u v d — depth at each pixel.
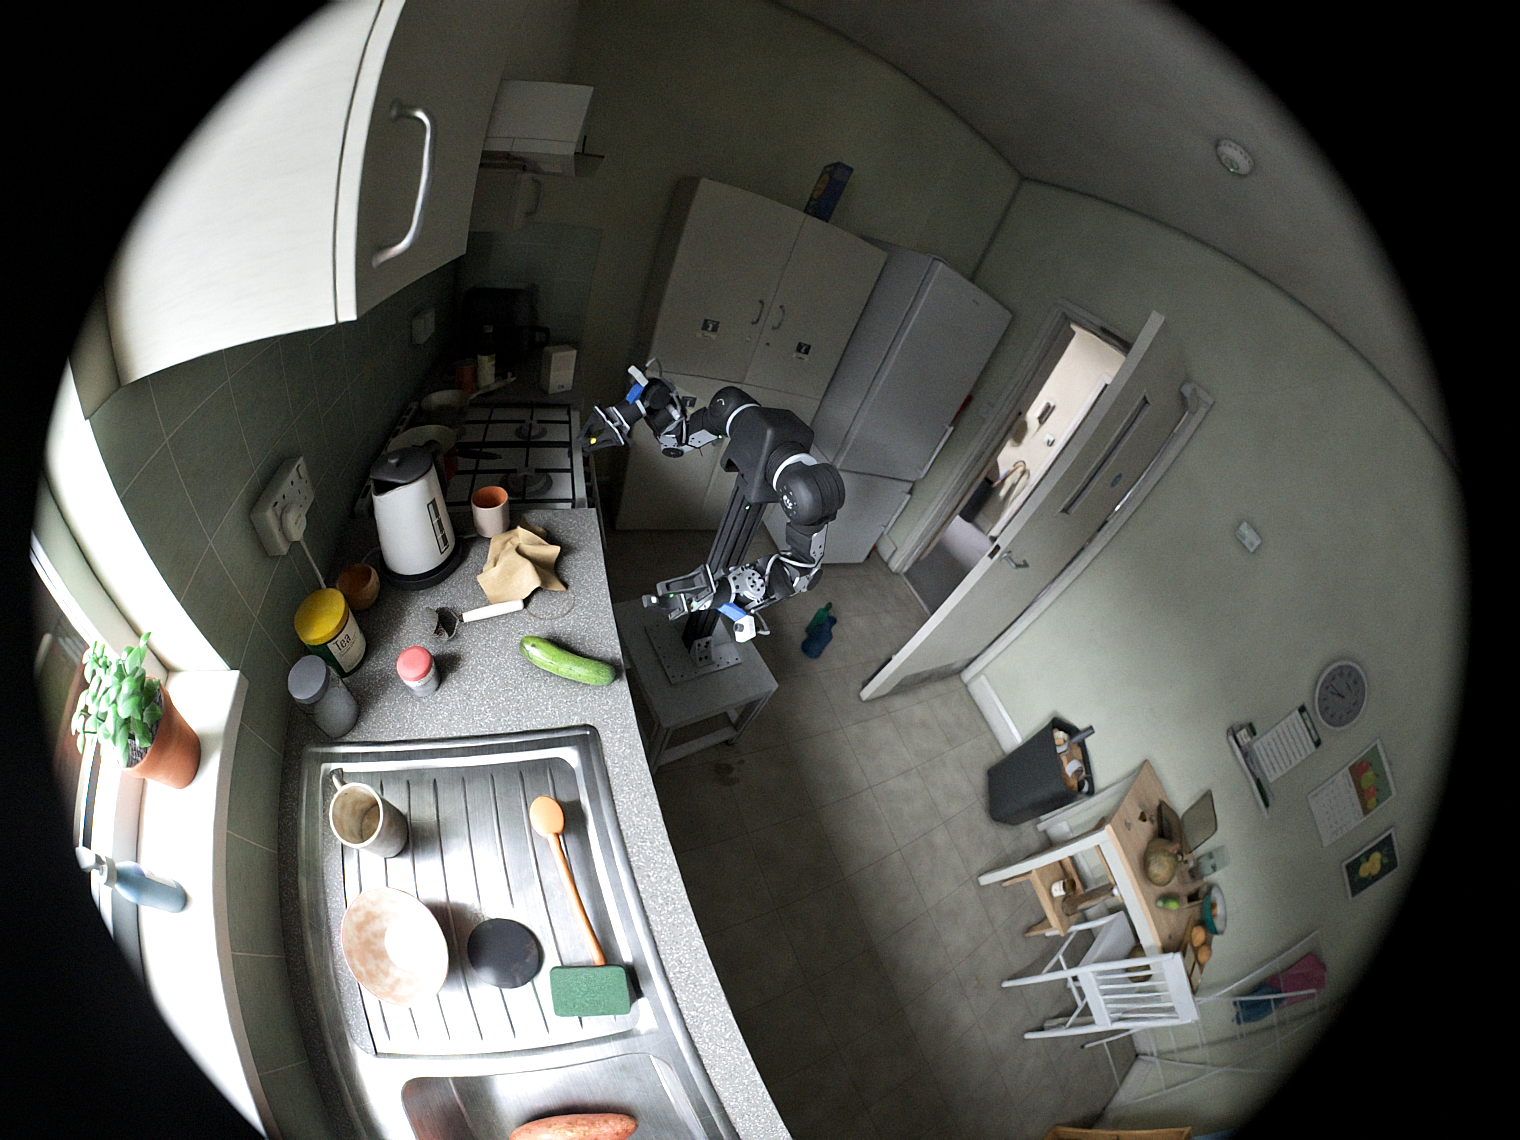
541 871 0.444
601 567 0.828
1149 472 1.300
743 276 1.382
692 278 1.329
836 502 0.747
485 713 0.553
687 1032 0.349
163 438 0.118
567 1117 0.259
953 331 1.543
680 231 1.192
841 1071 0.834
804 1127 0.656
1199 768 1.076
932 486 2.509
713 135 1.086
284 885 0.242
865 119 1.110
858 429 1.847
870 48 0.774
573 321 1.562
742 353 1.658
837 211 1.499
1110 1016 0.686
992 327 1.568
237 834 0.196
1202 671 1.120
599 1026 0.326
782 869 1.348
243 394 0.247
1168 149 0.407
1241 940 0.591
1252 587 0.907
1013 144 1.089
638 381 0.767
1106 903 1.351
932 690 2.217
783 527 2.468
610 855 0.489
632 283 1.533
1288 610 0.749
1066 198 1.227
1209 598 1.097
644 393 0.829
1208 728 1.066
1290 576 0.737
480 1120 0.211
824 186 1.201
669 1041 0.334
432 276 0.913
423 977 0.270
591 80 0.740
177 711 0.154
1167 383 0.884
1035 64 0.445
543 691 0.616
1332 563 0.546
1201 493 1.092
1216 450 0.992
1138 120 0.389
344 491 0.627
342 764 0.396
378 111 0.080
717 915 1.170
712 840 1.352
